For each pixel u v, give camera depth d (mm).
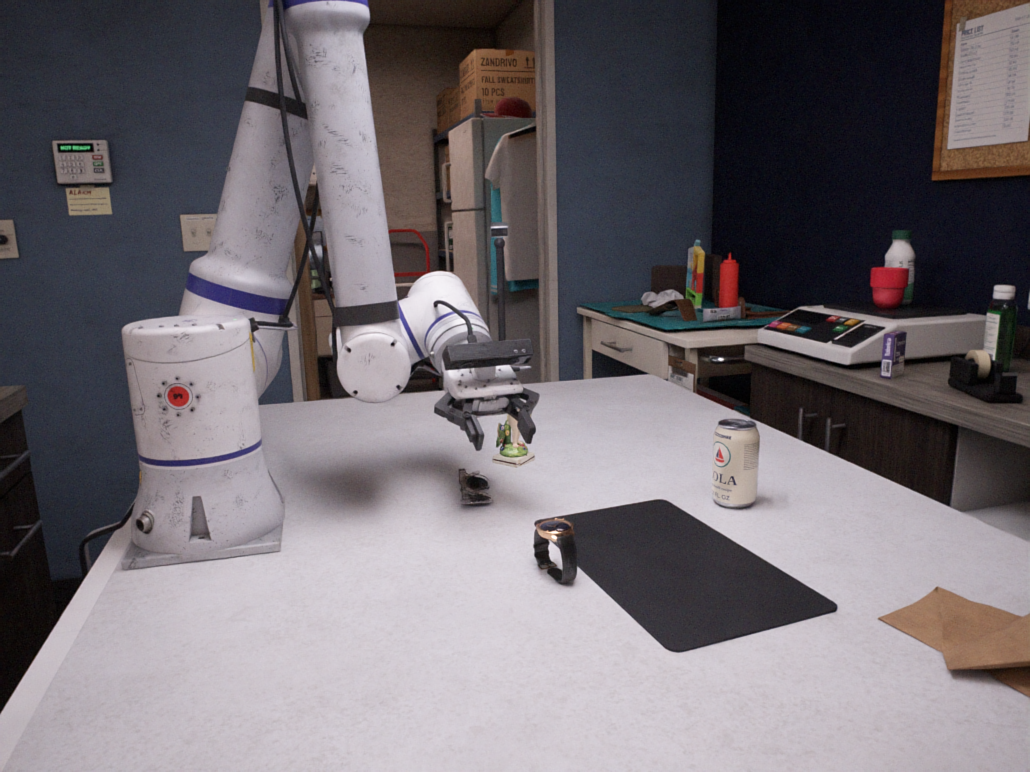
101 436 2457
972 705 653
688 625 792
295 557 982
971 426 1249
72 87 2237
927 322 1596
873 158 2052
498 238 1836
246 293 1116
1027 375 1484
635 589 872
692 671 717
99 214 2326
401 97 5560
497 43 5603
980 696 665
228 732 643
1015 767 577
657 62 2710
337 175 1004
